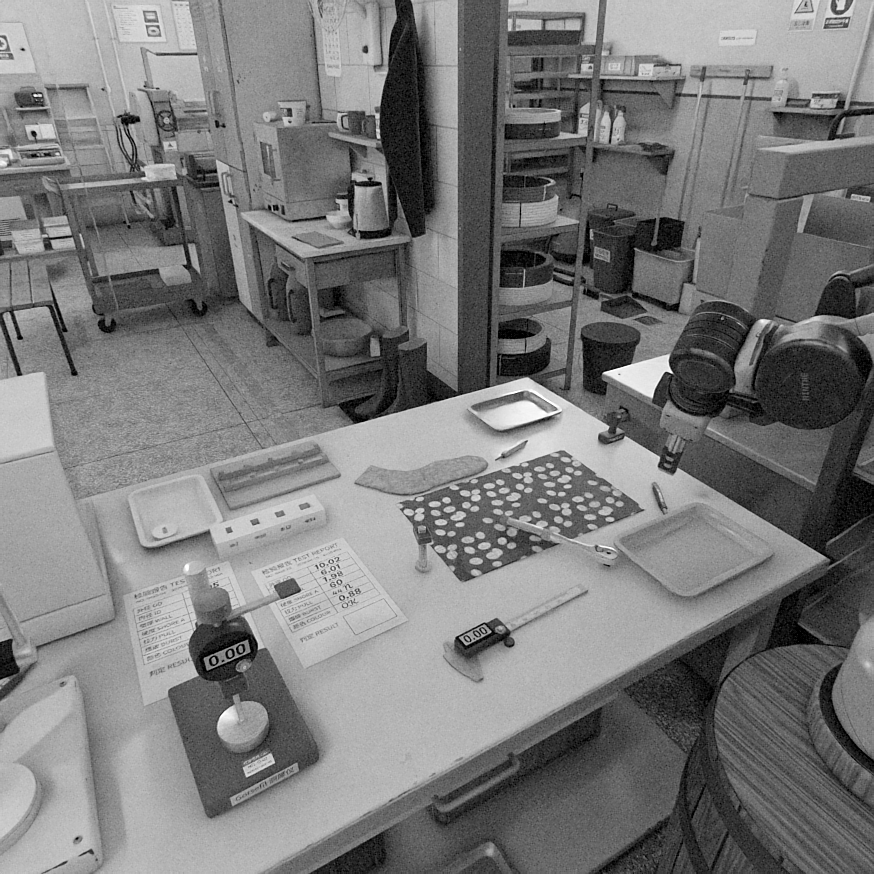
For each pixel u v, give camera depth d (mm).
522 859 1165
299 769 687
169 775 694
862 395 602
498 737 728
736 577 944
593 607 897
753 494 1337
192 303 4457
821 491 1126
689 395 735
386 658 825
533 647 838
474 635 834
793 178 1177
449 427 1335
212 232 4158
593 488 1137
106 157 6321
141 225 6554
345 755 711
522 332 3340
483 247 2626
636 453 1240
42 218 5179
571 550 1000
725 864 734
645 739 1365
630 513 1074
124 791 679
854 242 1645
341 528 1054
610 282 4468
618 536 996
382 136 2476
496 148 2478
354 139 2835
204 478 1184
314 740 698
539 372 3135
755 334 658
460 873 1143
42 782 649
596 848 1179
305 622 878
